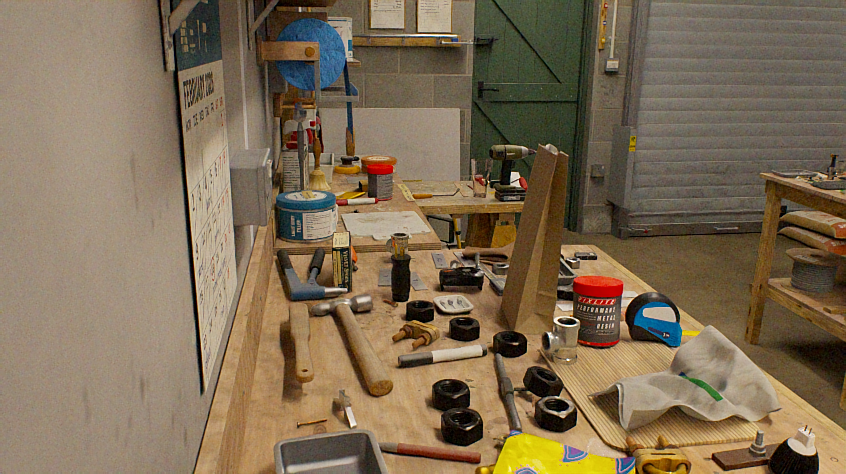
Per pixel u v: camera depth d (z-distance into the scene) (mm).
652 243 4765
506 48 4651
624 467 749
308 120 1966
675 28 4587
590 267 1433
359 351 986
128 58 422
